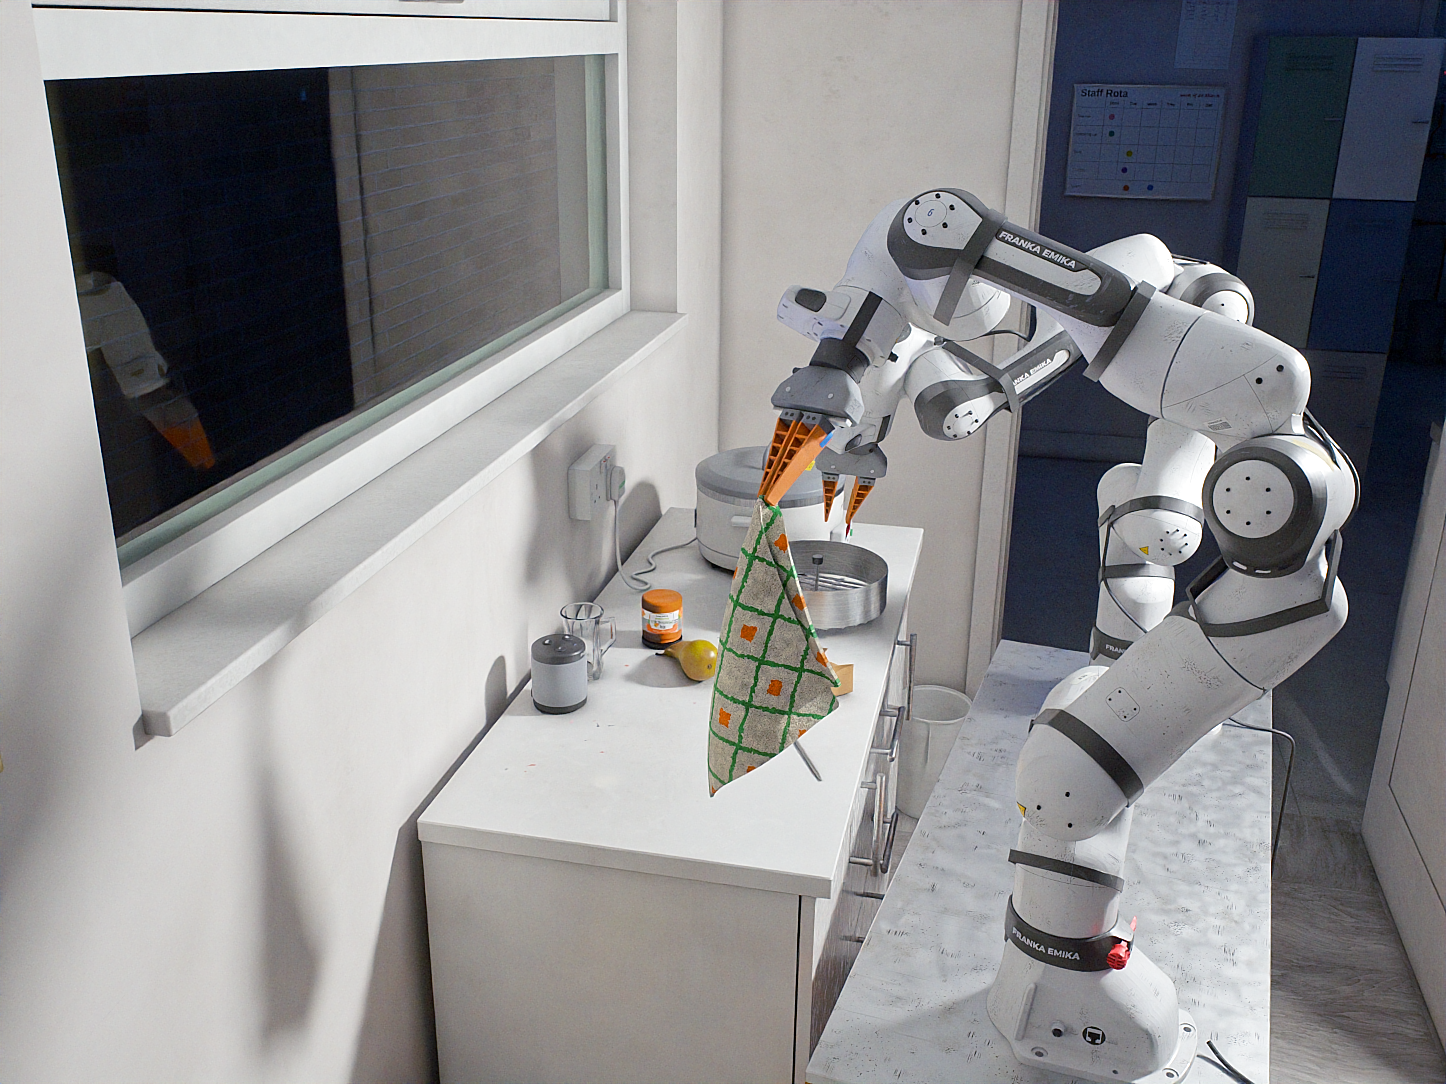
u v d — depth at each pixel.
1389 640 4.333
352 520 1.600
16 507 0.986
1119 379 1.298
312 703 1.441
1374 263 5.162
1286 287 5.261
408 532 1.576
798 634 1.445
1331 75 4.979
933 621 3.335
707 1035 1.708
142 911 1.179
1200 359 1.246
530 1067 1.792
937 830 1.858
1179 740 1.299
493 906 1.713
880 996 1.537
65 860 1.073
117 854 1.137
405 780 1.690
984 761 2.035
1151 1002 1.422
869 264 1.448
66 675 1.055
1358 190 5.089
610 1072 1.764
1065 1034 1.439
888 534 2.655
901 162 2.982
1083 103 5.621
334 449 1.693
